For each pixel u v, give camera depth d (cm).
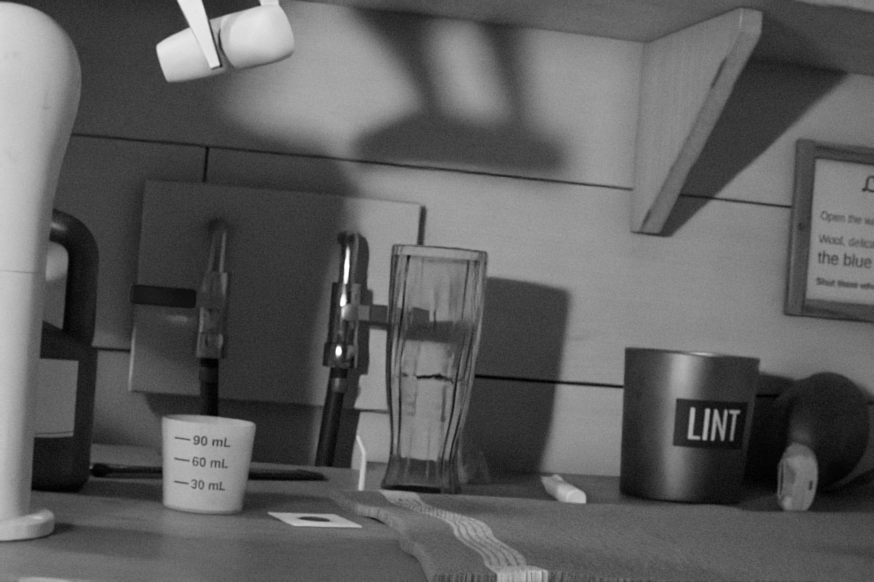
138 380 148.2
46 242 94.0
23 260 91.5
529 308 157.9
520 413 157.8
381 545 102.4
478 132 156.5
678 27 148.8
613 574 93.7
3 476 91.1
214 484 108.8
